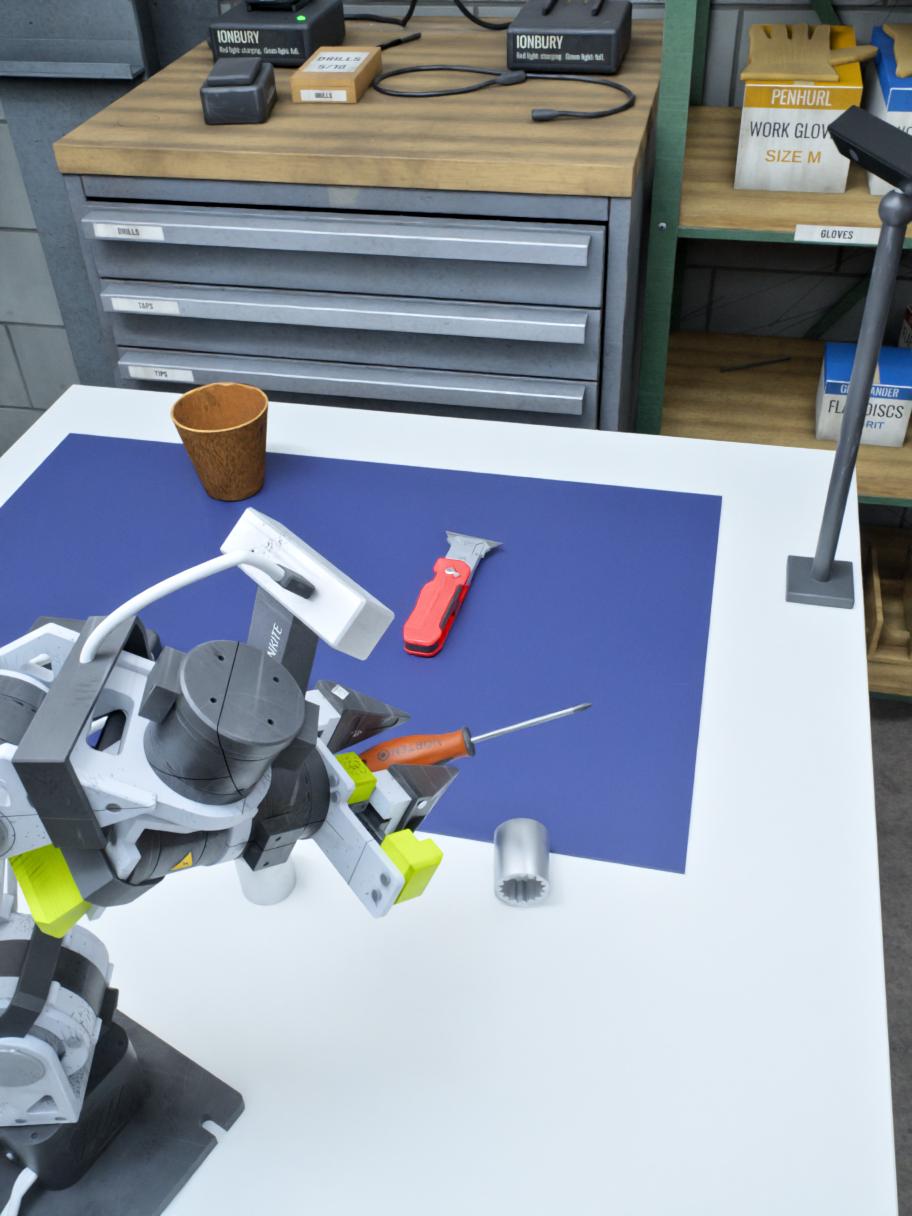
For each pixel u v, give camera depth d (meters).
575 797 0.878
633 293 1.450
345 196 1.340
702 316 2.018
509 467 1.243
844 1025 0.729
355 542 1.142
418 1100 0.701
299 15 1.577
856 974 0.756
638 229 1.412
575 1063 0.716
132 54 1.636
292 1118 0.696
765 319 1.996
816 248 1.899
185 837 0.505
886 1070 0.705
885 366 1.690
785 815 0.860
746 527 1.142
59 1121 0.628
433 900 0.814
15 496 1.230
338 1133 0.687
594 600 1.059
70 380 2.416
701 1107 0.691
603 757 0.908
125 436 1.323
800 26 1.593
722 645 1.009
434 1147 0.679
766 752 0.910
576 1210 0.648
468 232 1.303
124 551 1.145
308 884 0.828
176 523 1.180
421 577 1.095
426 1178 0.665
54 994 0.585
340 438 1.302
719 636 1.018
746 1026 0.731
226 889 0.828
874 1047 0.716
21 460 1.292
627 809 0.867
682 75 1.336
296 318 1.401
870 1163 0.662
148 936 0.799
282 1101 0.704
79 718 0.455
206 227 1.350
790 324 1.992
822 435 1.720
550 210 1.297
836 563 1.073
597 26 1.470
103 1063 0.657
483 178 1.285
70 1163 0.649
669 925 0.790
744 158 1.475
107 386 2.026
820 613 1.037
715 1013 0.738
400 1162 0.673
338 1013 0.748
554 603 1.058
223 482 1.181
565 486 1.205
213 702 0.466
